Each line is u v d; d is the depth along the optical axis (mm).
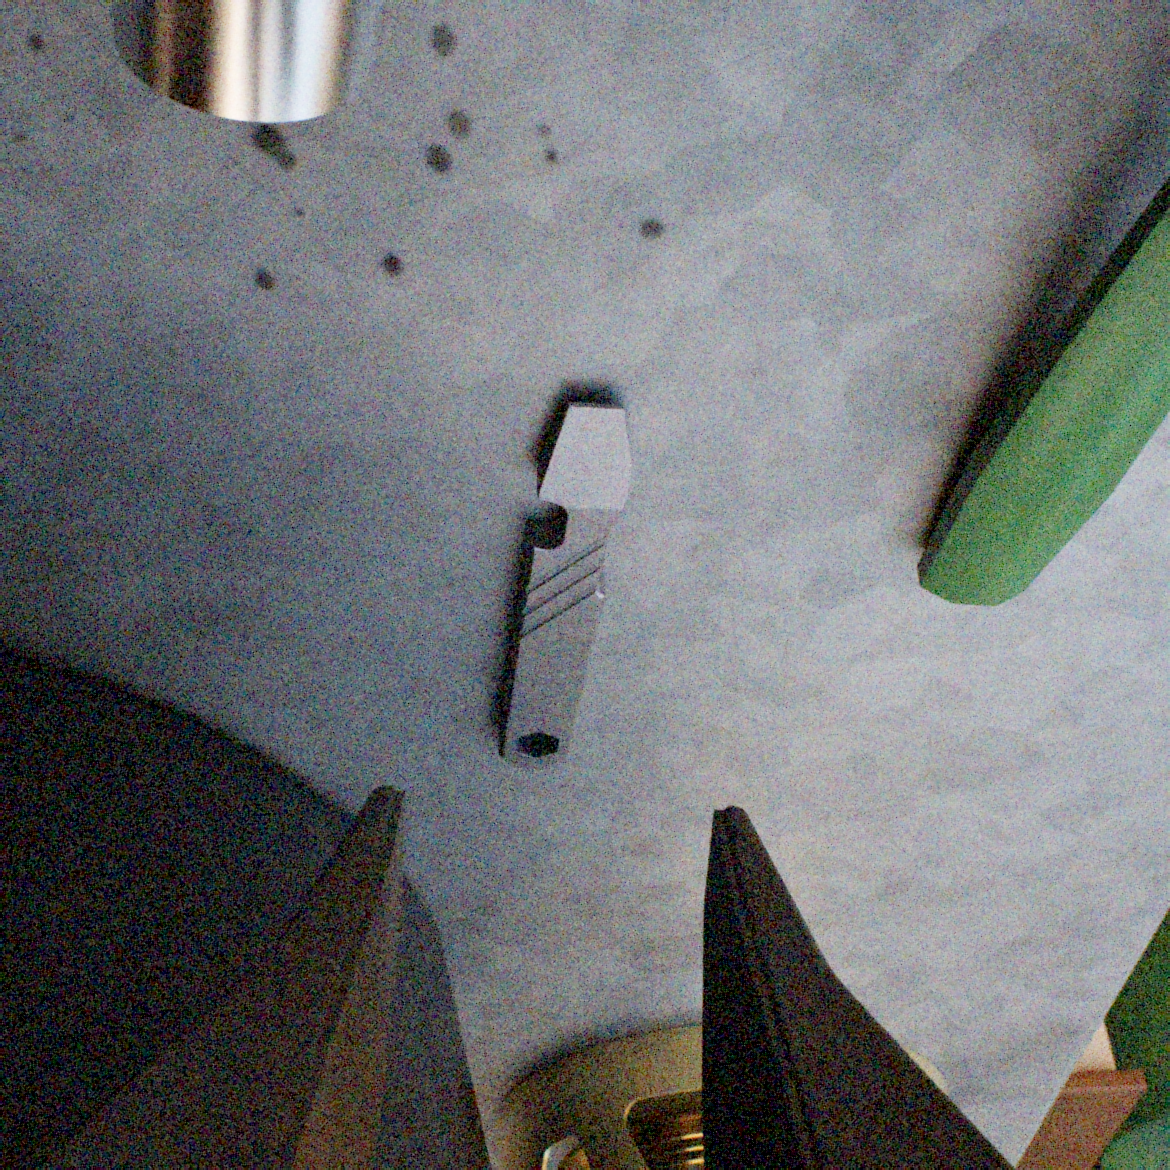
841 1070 122
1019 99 181
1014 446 205
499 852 299
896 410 217
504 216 190
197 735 257
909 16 172
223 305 198
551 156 183
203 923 231
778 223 192
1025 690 267
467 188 186
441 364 207
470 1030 355
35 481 220
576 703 255
